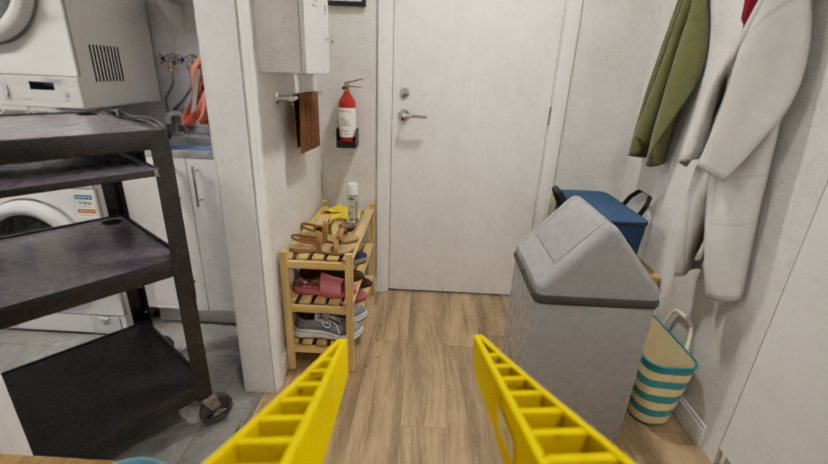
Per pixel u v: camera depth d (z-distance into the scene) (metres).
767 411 1.239
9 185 0.916
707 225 1.366
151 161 1.769
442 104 2.126
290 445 0.098
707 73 1.590
